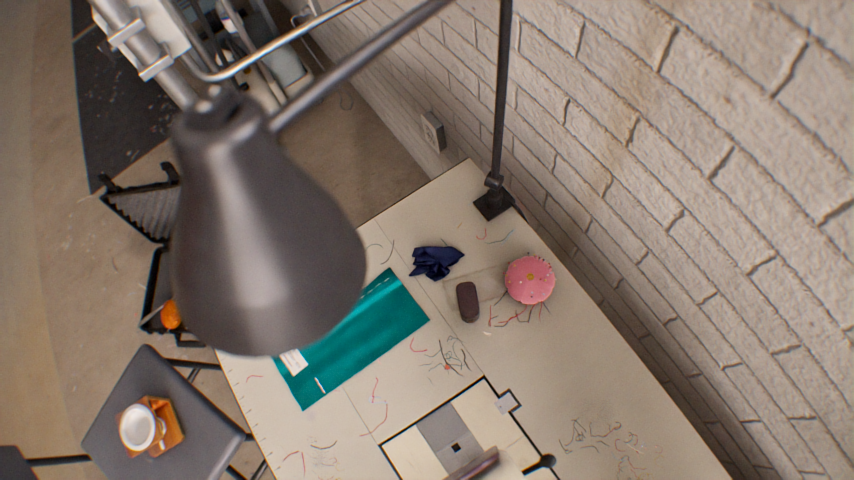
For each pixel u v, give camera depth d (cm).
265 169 18.9
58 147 209.0
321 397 63.5
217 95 17.1
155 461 89.9
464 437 59.0
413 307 67.3
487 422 59.5
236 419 138.0
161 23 48.3
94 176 192.9
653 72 40.2
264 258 20.0
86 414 144.4
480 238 70.6
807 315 37.3
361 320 67.5
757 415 54.6
